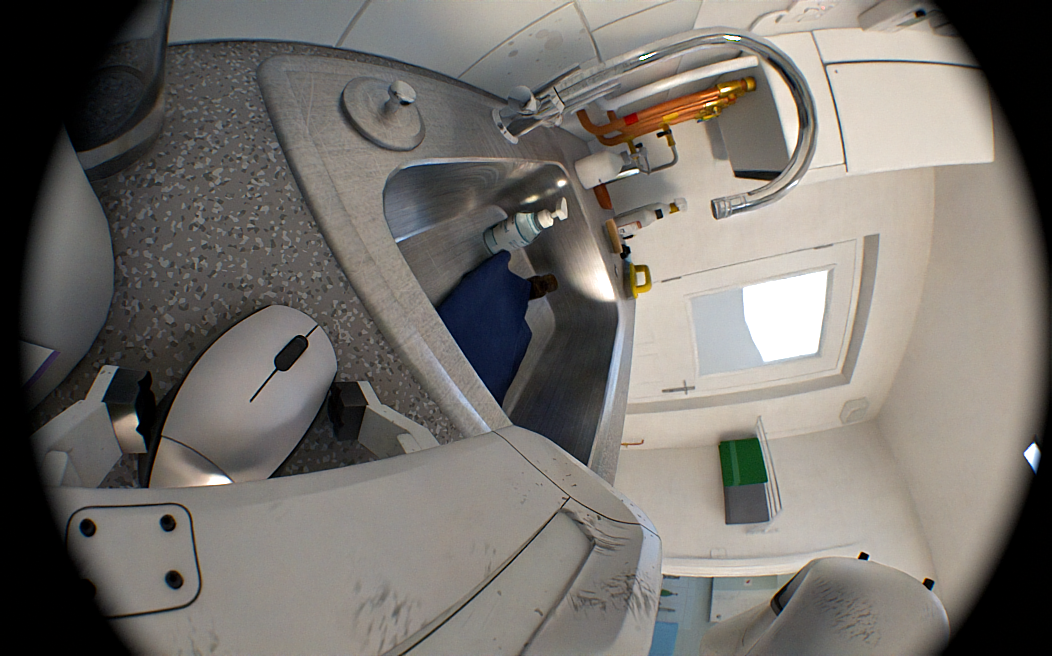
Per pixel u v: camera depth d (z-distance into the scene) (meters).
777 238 0.746
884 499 0.503
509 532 0.052
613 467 0.392
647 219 0.726
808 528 0.722
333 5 0.054
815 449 1.015
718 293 1.072
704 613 1.137
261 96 0.058
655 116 0.436
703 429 1.443
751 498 0.998
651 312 1.261
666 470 1.526
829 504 0.731
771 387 1.183
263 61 0.050
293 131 0.075
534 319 0.587
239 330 0.050
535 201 0.521
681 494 1.329
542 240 0.569
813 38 0.132
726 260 0.889
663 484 1.450
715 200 0.228
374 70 0.112
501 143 0.255
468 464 0.068
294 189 0.082
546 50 0.198
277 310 0.068
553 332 0.650
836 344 0.883
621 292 0.679
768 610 0.083
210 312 0.052
